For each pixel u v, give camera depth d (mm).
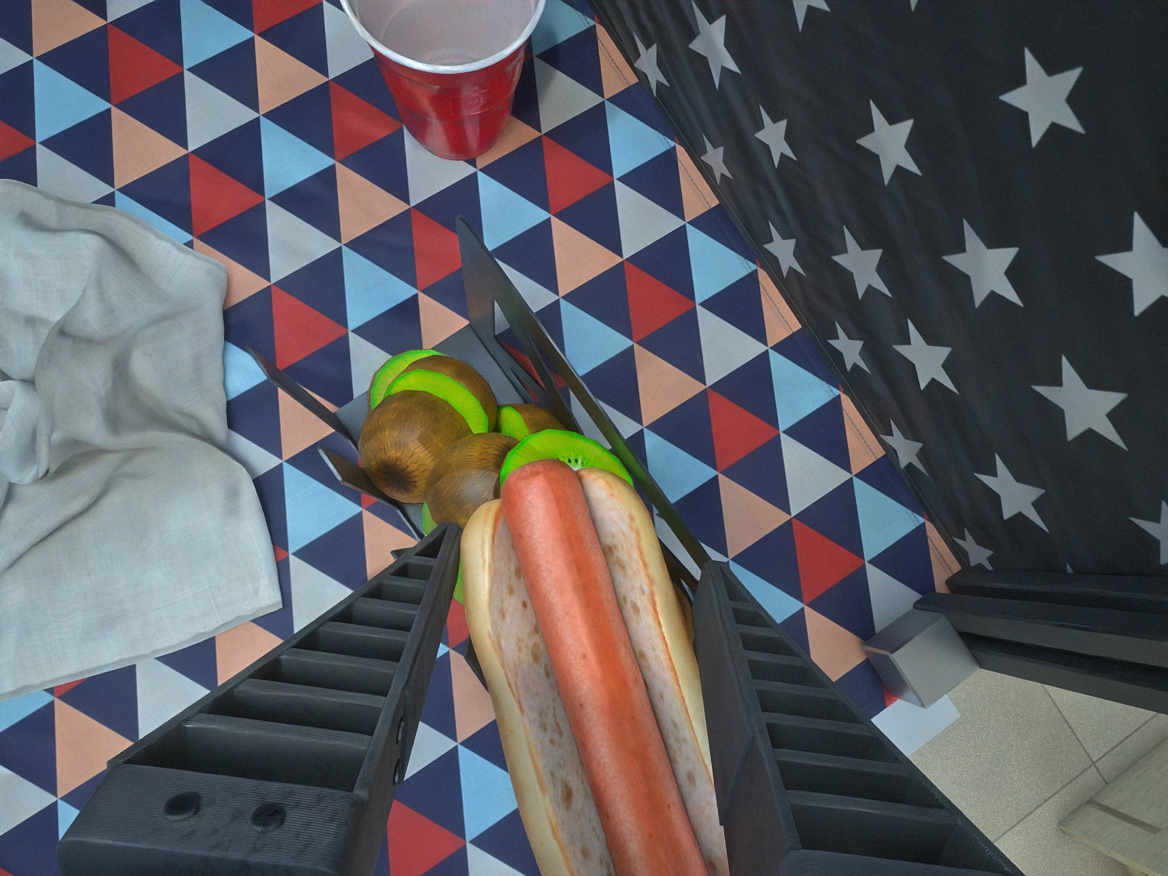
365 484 356
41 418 399
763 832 127
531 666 183
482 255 316
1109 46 233
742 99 410
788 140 395
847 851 129
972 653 437
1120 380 297
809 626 466
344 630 147
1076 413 326
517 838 434
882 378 440
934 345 383
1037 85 260
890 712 467
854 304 424
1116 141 247
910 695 438
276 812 107
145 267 449
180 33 470
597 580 175
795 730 142
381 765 121
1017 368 342
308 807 109
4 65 457
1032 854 1303
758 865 127
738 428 476
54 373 388
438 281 468
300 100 473
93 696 421
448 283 469
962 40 276
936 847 129
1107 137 249
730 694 153
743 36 381
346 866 105
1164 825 1184
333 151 471
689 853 170
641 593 181
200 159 462
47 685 418
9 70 457
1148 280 264
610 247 482
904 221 353
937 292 360
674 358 477
